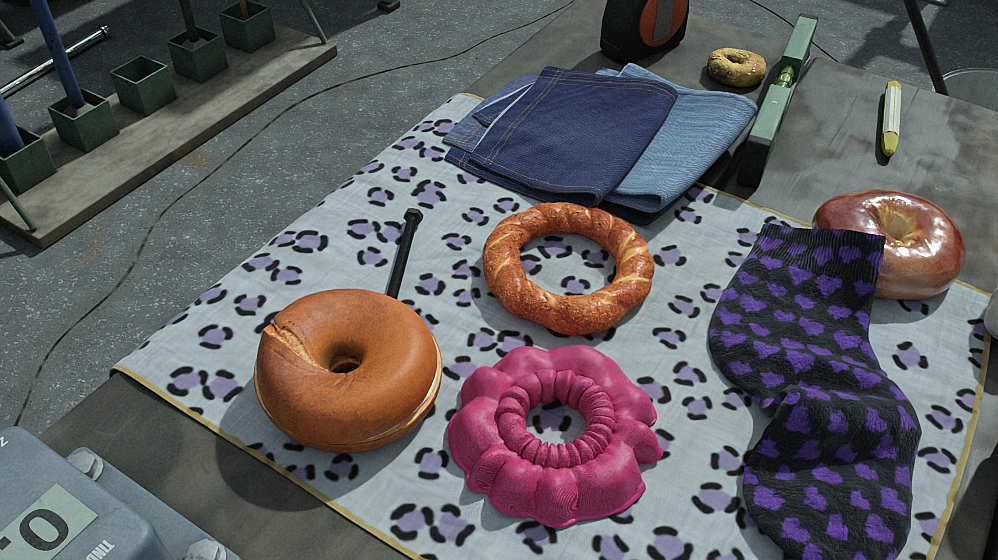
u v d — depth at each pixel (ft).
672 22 2.594
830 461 1.551
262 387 1.531
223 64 7.216
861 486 1.501
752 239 2.029
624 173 2.070
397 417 1.518
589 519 1.485
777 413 1.533
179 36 7.076
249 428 1.620
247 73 7.216
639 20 2.506
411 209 2.018
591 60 2.617
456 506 1.508
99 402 1.664
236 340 1.771
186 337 1.771
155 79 6.660
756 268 1.918
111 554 1.184
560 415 1.650
